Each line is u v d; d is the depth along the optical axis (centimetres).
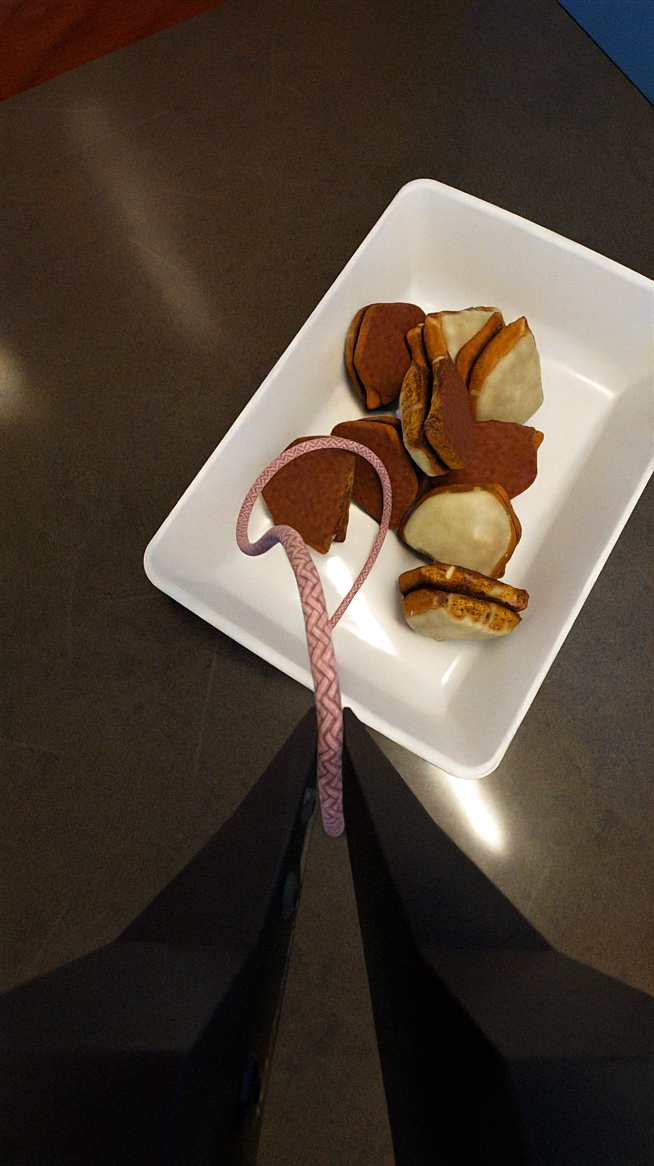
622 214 39.0
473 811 30.7
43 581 34.3
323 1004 28.8
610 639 32.5
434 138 40.9
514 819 30.5
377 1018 7.5
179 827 30.9
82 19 55.6
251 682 32.6
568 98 41.4
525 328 28.9
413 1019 5.6
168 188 40.6
